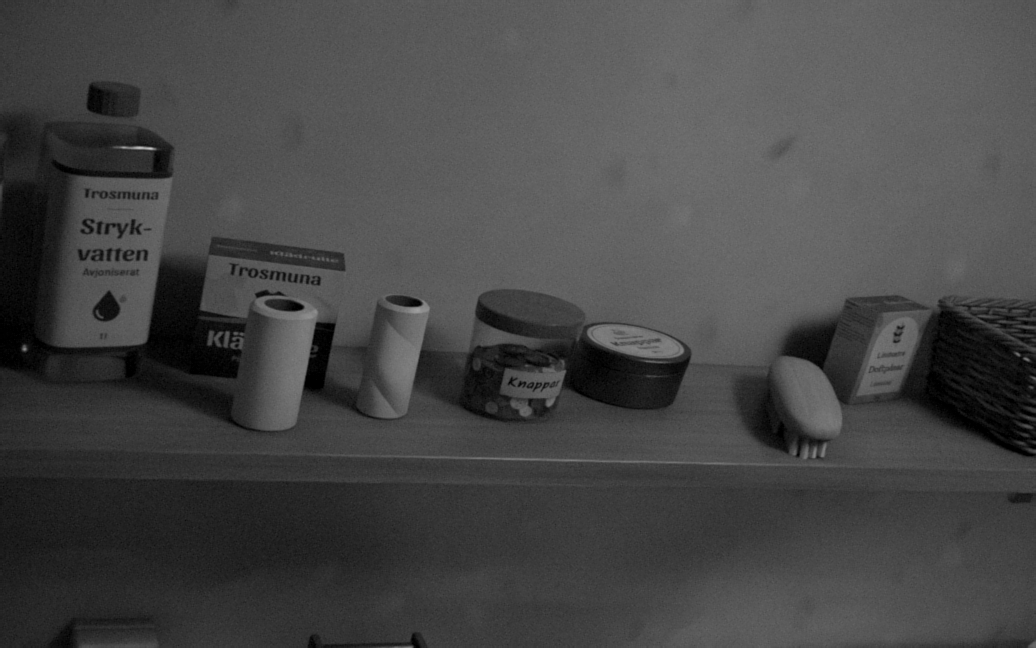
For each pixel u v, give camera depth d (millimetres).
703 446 1148
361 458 1021
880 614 1558
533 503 1355
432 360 1226
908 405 1333
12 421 973
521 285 1252
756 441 1179
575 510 1373
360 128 1147
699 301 1315
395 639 1373
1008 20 1289
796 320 1358
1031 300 1436
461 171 1189
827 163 1295
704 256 1297
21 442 946
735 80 1231
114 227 1010
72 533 1221
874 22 1248
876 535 1507
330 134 1142
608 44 1182
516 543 1369
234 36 1086
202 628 1301
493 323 1099
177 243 1141
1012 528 1564
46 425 977
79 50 1057
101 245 1011
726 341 1344
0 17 1030
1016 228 1391
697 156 1251
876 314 1273
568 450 1093
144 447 971
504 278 1244
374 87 1137
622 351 1190
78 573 1239
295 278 1085
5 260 1105
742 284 1322
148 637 1248
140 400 1043
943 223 1362
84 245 1005
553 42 1166
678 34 1197
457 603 1377
